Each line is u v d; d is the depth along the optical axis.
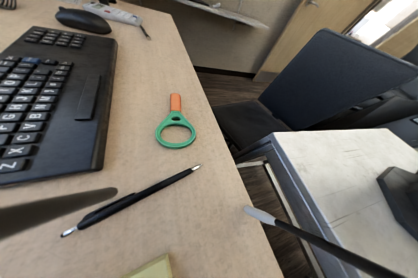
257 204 0.803
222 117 0.596
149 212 0.112
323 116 0.522
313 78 0.491
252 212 0.114
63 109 0.135
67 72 0.165
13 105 0.121
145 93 0.204
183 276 0.094
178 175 0.129
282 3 1.136
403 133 1.003
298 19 1.184
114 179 0.120
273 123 0.672
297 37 1.372
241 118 0.640
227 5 1.066
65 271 0.082
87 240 0.093
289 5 1.162
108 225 0.100
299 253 0.698
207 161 0.158
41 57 0.173
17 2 0.274
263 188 0.882
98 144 0.124
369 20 2.893
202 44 1.334
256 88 1.823
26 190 0.100
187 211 0.120
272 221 0.095
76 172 0.105
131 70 0.231
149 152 0.145
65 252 0.087
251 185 0.873
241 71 1.822
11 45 0.172
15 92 0.131
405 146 0.303
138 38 0.320
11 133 0.109
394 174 0.206
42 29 0.208
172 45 0.348
